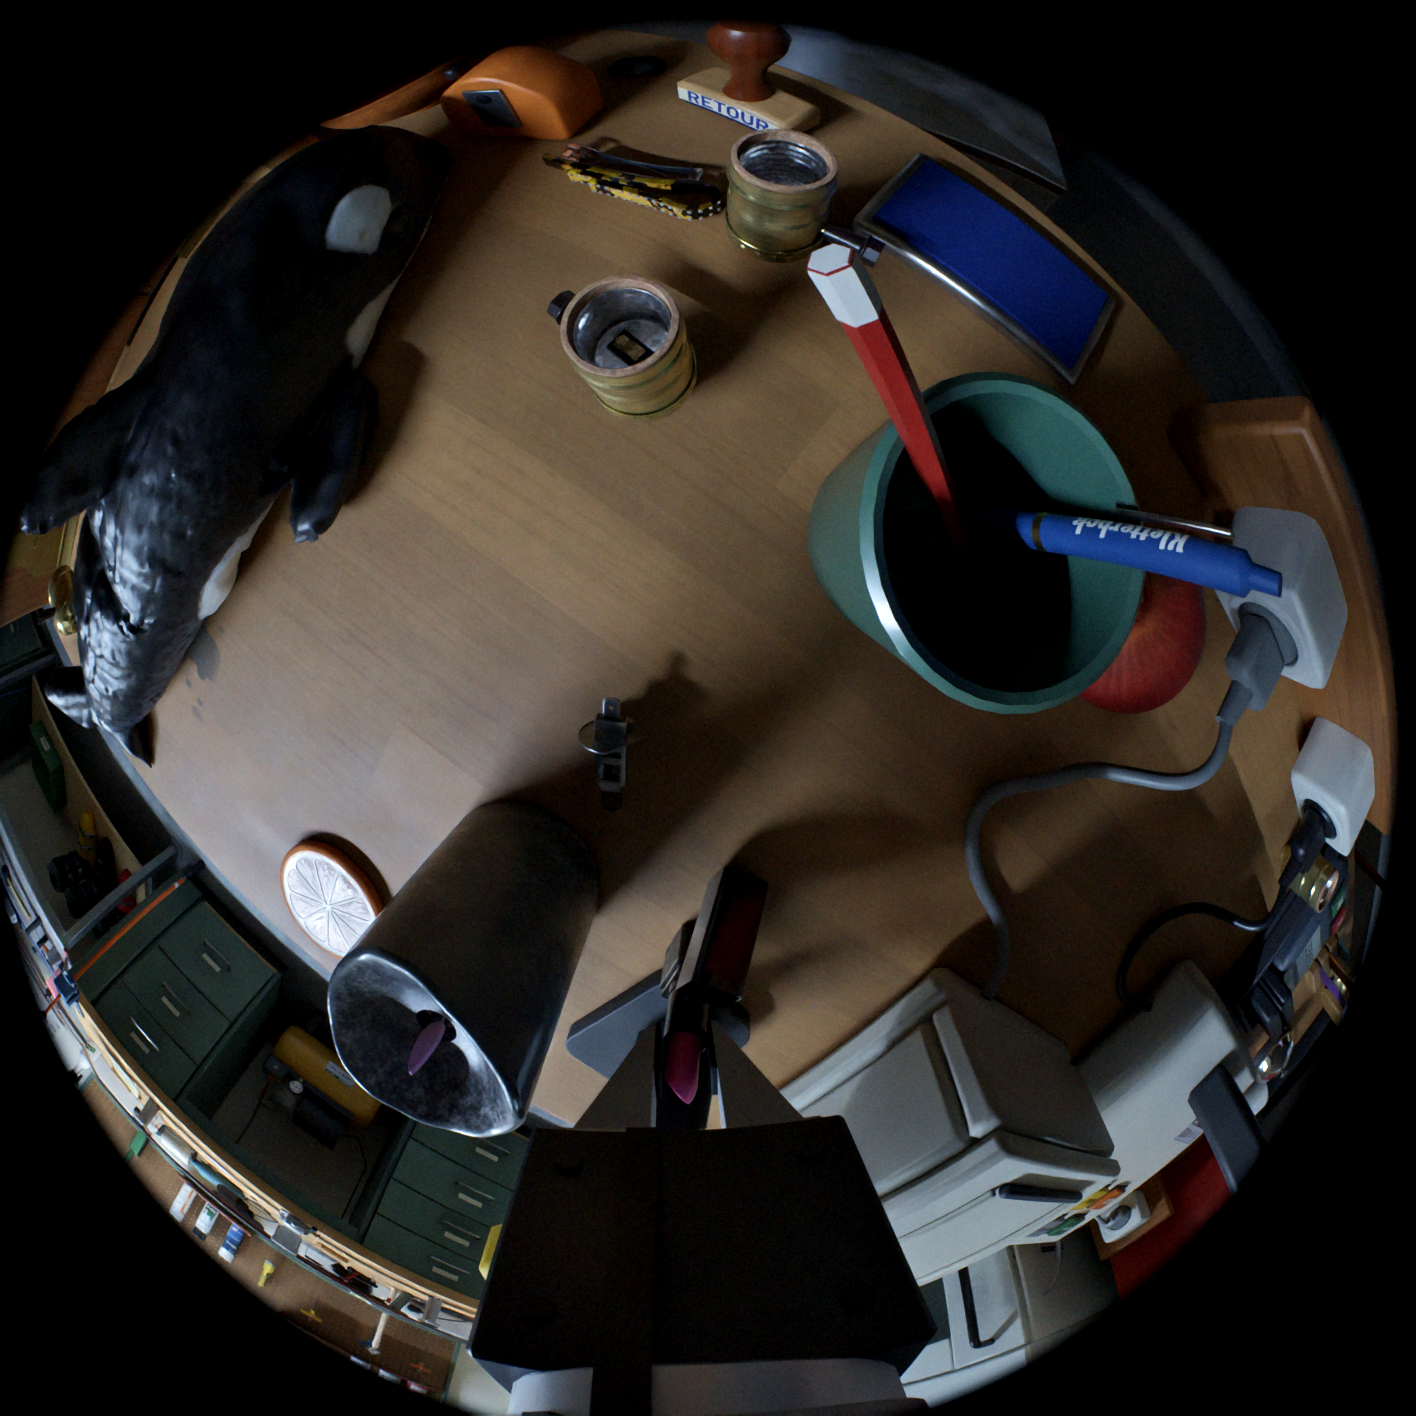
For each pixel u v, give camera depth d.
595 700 0.221
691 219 0.156
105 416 0.082
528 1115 1.722
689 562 0.203
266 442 0.150
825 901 0.244
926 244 0.143
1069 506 0.124
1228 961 0.253
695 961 0.201
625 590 0.208
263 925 1.548
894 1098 0.204
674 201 0.148
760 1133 0.110
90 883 1.168
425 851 0.250
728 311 0.172
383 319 0.173
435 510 0.201
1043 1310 0.287
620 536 0.201
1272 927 0.233
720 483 0.193
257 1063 1.529
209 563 0.166
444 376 0.183
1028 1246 0.413
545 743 0.228
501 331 0.177
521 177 0.149
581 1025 0.268
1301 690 0.180
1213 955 0.251
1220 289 0.648
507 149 0.141
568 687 0.220
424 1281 0.894
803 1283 0.062
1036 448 0.119
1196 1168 0.333
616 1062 0.270
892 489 0.182
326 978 1.588
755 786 0.228
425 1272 0.940
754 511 0.196
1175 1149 0.269
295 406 0.151
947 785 0.223
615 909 0.251
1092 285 0.136
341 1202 1.284
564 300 0.146
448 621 0.215
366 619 0.216
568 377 0.183
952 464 0.171
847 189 0.146
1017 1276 0.354
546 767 0.232
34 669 1.126
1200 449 0.147
